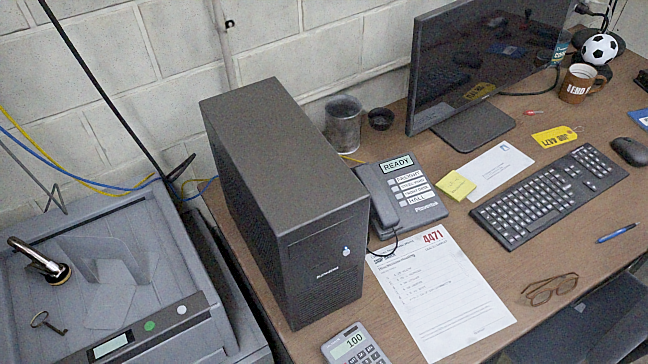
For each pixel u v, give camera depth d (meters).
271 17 1.063
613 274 1.073
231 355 1.038
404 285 1.053
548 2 1.201
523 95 1.480
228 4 0.989
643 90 1.480
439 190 1.234
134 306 0.913
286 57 1.157
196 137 1.179
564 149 1.320
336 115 1.343
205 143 1.204
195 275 0.920
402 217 1.146
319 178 0.789
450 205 1.200
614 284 1.324
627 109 1.423
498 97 1.477
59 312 0.907
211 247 1.242
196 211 1.323
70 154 1.029
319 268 0.843
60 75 0.908
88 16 0.869
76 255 0.869
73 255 0.869
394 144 1.351
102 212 1.044
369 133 1.385
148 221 1.048
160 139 1.124
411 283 1.056
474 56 1.159
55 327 0.882
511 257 1.094
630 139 1.292
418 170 1.216
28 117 0.930
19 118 0.922
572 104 1.445
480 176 1.260
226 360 1.044
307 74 1.228
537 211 1.158
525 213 1.157
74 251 0.858
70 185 1.083
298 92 1.253
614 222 1.152
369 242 1.132
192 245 0.968
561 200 1.180
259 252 0.959
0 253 0.977
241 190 0.858
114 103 1.003
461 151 1.313
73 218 1.024
